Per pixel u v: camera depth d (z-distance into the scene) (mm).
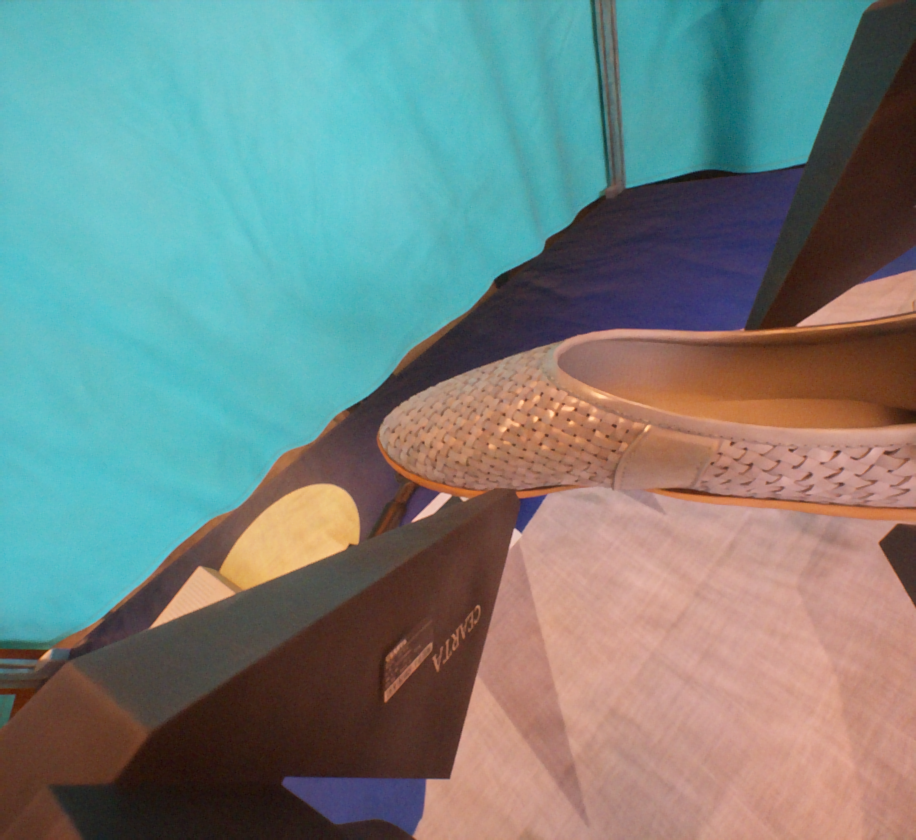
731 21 418
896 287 290
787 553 205
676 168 581
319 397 488
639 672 197
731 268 385
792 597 192
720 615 199
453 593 72
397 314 516
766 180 472
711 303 362
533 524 280
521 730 200
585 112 554
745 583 204
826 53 388
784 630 185
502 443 134
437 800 195
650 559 231
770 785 155
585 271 503
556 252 579
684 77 493
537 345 433
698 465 110
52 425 320
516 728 202
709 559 218
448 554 71
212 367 382
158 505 420
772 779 156
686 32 459
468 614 79
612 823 165
